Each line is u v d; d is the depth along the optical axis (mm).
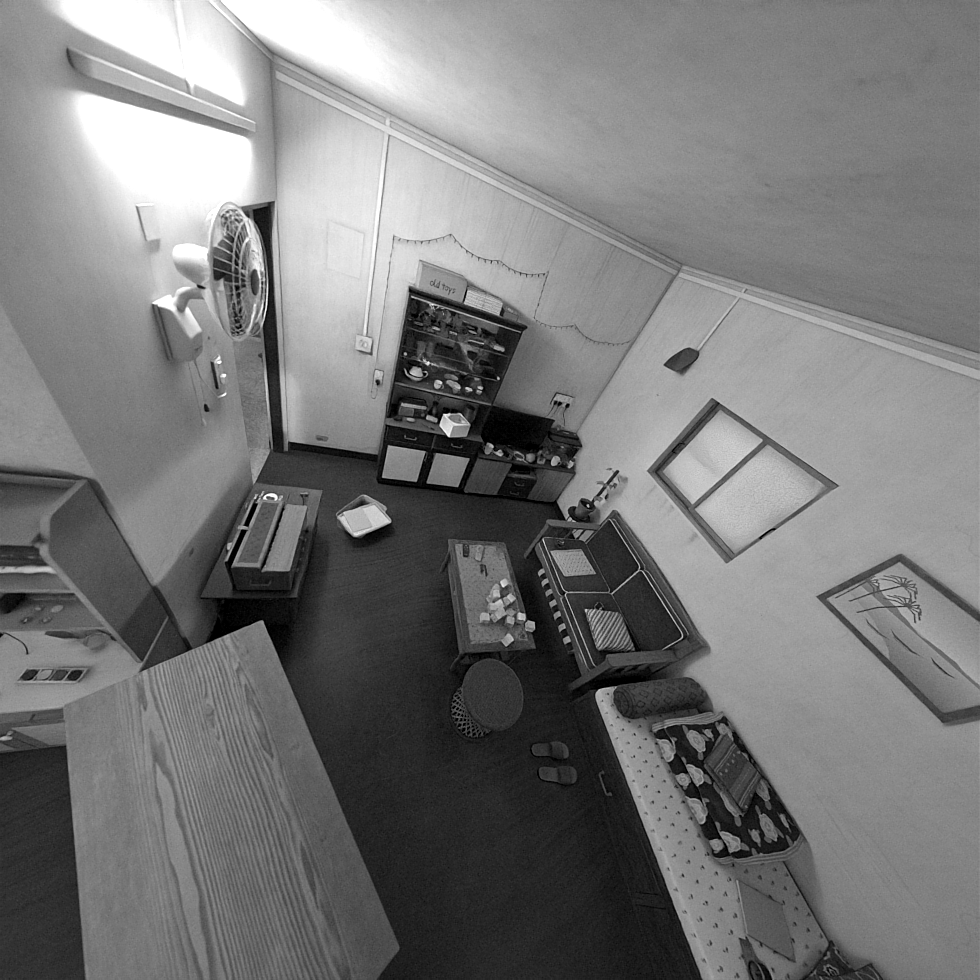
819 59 386
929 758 1362
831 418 1781
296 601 2194
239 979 729
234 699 1072
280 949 772
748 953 1414
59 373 782
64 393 802
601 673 2207
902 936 1370
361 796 1692
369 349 2801
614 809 1862
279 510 1944
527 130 1113
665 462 2825
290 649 2068
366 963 796
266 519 1870
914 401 1518
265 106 1725
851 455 1691
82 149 766
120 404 989
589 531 3473
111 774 879
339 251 2322
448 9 619
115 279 909
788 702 1801
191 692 1050
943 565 1389
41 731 1294
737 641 2067
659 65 516
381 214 2222
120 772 886
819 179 631
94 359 875
